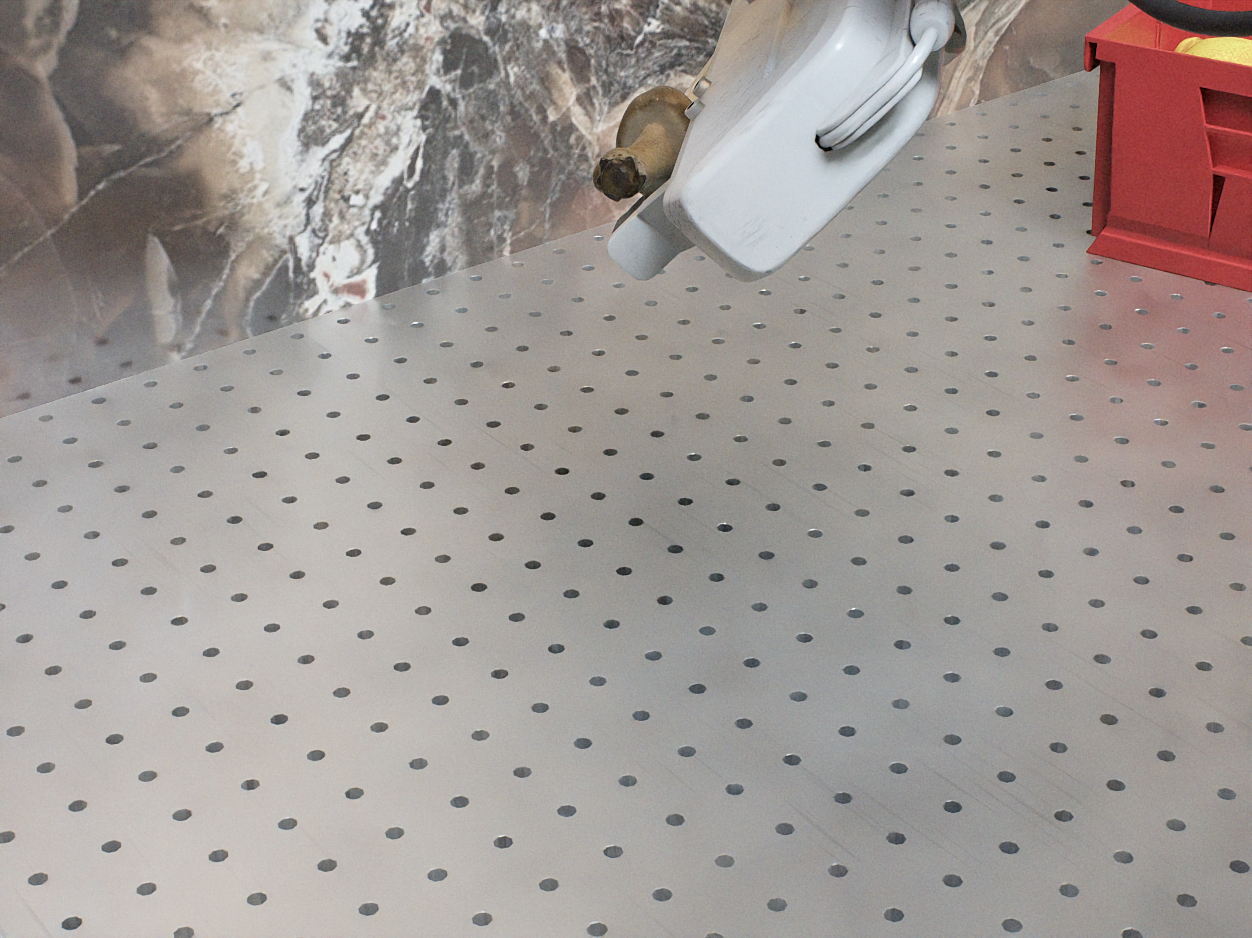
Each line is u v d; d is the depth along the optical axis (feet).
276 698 2.421
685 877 2.150
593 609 2.569
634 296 3.316
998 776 2.293
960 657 2.473
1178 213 3.308
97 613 2.575
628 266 2.097
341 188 3.201
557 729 2.365
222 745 2.353
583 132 3.448
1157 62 3.211
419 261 3.349
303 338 3.206
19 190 2.878
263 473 2.867
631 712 2.390
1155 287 3.320
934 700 2.402
